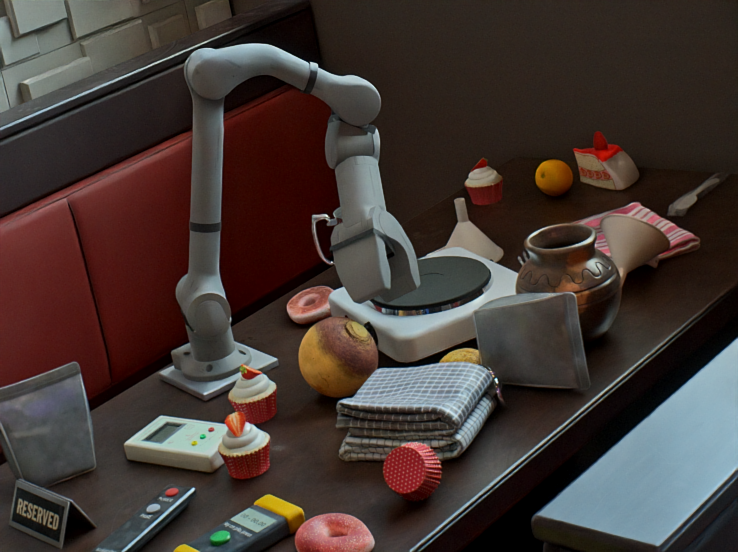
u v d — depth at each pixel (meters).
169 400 2.419
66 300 2.937
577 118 3.064
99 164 3.038
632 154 3.002
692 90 2.875
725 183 2.821
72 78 3.293
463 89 3.233
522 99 3.140
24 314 2.869
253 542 1.936
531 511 3.326
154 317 3.085
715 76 2.835
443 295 2.418
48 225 2.913
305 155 3.380
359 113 2.426
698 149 2.902
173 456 2.200
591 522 1.254
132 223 3.047
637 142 2.987
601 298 2.270
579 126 3.066
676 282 2.462
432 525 1.930
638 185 2.898
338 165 2.432
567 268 2.278
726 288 2.405
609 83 2.991
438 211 2.977
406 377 2.185
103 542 2.004
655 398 3.132
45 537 2.080
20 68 3.227
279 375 2.426
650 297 2.428
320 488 2.070
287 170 3.342
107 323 3.005
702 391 1.420
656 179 2.909
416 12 3.258
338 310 2.514
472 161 3.272
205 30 3.325
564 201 2.895
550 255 2.277
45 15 3.246
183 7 3.536
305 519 2.003
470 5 3.159
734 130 2.841
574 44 3.019
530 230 2.792
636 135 2.984
